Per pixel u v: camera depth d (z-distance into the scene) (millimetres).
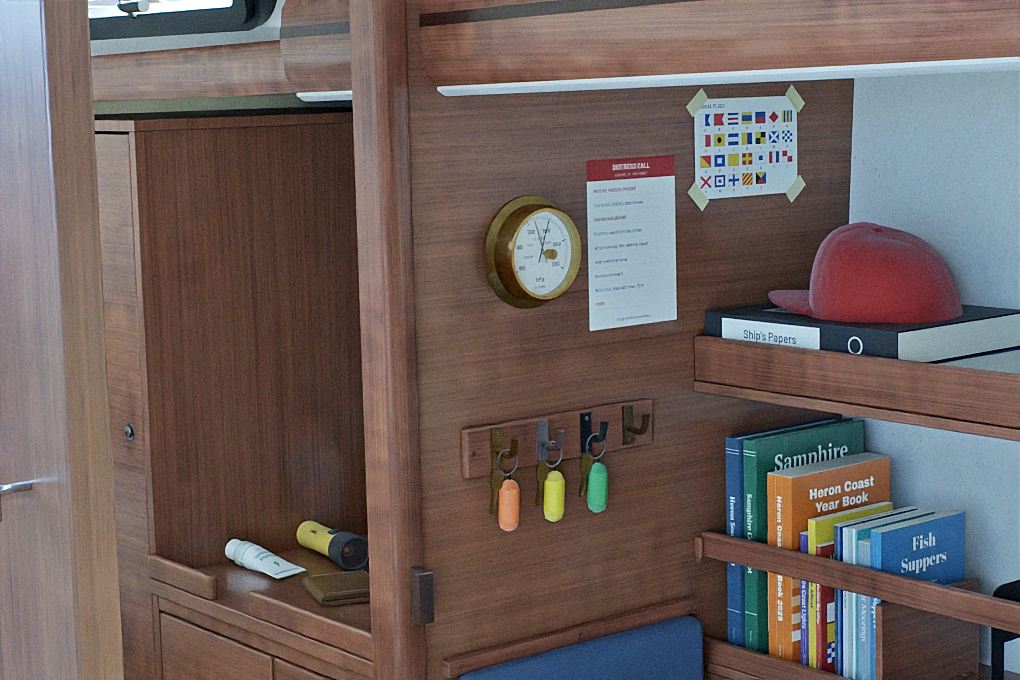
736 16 1828
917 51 1679
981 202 2537
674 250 2504
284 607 2556
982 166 2533
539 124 2346
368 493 2276
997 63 1626
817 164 2659
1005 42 1604
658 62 1933
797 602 2495
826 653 2464
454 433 2305
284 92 2497
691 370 2542
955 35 1636
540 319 2373
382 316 2217
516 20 2085
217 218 2869
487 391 2331
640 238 2465
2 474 1108
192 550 2891
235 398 2915
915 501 2643
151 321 2816
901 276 2371
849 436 2630
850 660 2424
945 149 2578
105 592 1063
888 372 2285
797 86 2621
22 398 1077
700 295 2540
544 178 2358
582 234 2404
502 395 2346
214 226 2867
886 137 2653
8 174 1062
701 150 2517
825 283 2414
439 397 2286
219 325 2887
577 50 2018
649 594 2529
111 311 2882
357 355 3048
